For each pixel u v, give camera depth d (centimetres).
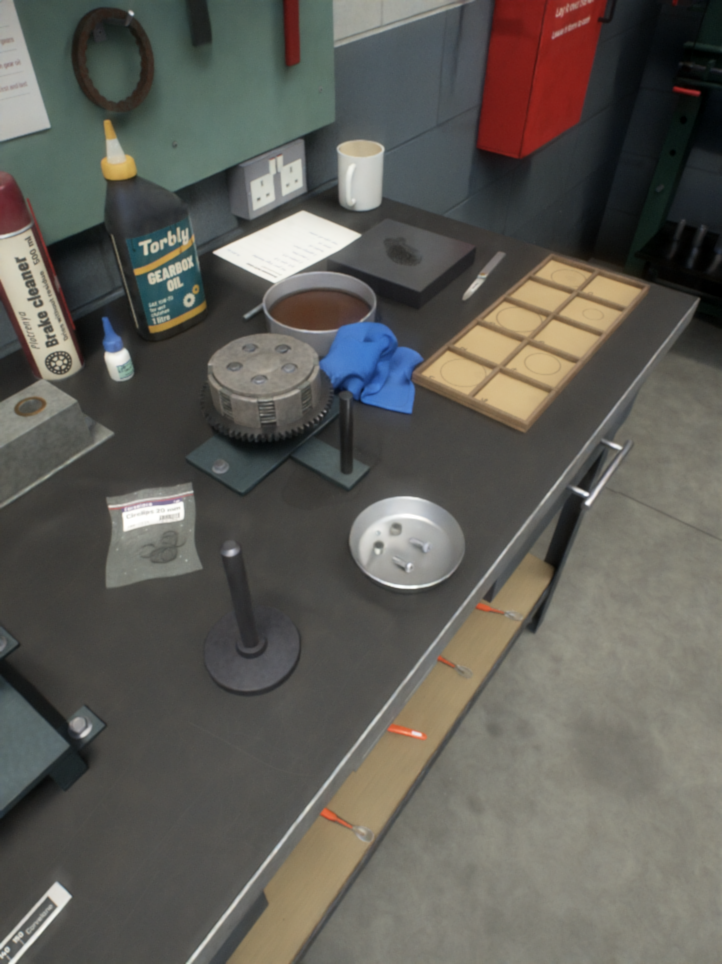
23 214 70.7
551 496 71.6
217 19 88.6
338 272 100.4
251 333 91.4
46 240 83.2
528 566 147.3
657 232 234.2
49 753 46.7
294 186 113.6
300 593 61.6
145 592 61.6
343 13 110.7
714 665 154.6
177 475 72.3
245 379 67.6
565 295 97.2
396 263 99.0
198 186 102.7
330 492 70.5
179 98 89.3
